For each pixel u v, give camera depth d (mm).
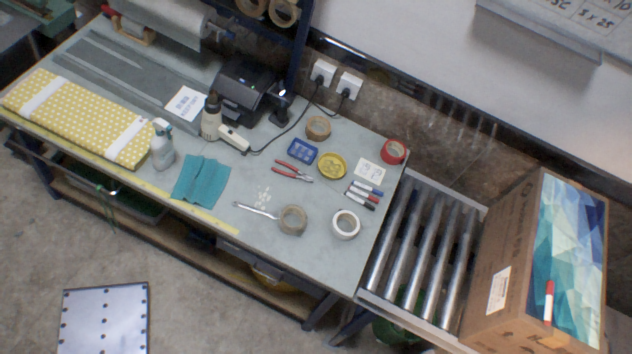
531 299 1271
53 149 2365
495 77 1546
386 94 1783
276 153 1766
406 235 1709
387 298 1553
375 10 1542
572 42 1324
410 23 1525
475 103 1663
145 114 1725
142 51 1886
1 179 2220
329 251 1596
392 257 2480
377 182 1800
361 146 1882
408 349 2230
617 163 1605
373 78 1735
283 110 1770
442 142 1854
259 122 1828
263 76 1740
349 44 1697
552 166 1699
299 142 1808
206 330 2065
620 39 1280
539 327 1232
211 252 2069
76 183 2077
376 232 1680
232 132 1678
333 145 1851
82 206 2240
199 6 1624
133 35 1911
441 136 1831
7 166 2261
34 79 1644
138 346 1879
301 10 1670
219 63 1948
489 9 1301
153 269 2156
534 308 1258
